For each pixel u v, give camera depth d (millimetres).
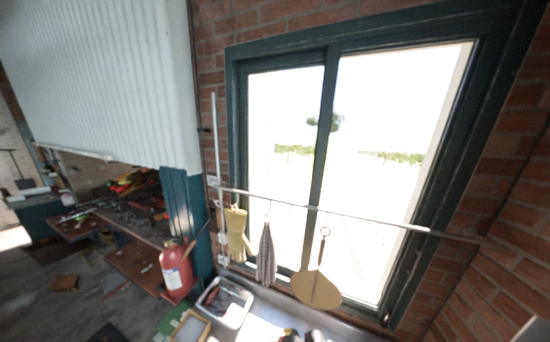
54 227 1375
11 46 1113
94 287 1374
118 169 2115
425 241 433
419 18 320
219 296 754
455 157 364
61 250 1628
